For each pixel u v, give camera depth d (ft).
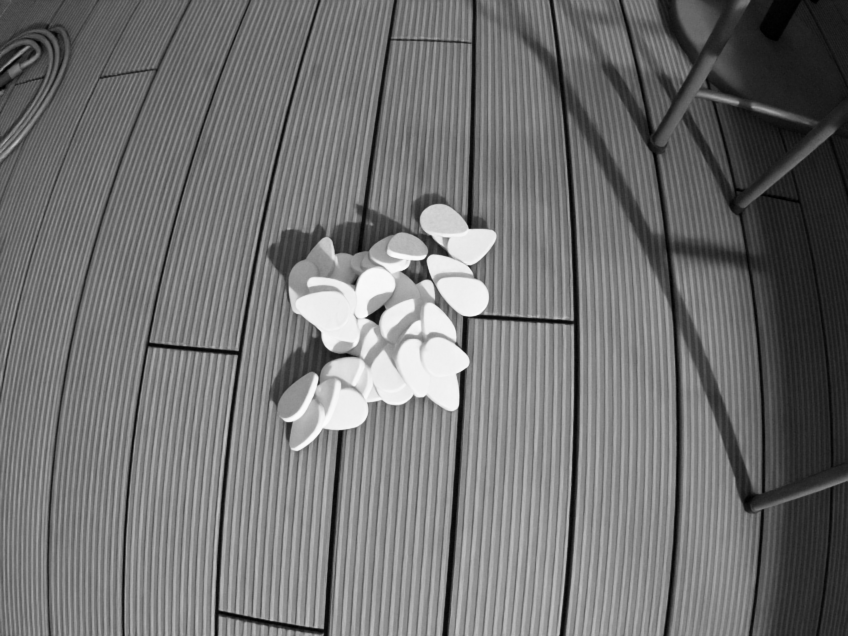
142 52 3.011
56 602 1.991
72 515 2.137
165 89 2.883
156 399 2.314
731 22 1.761
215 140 2.738
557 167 2.635
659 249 2.492
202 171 2.679
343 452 2.239
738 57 2.731
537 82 2.811
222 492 2.210
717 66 2.737
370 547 2.116
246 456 2.236
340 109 2.770
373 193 2.604
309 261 2.403
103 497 2.169
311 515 2.158
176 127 2.782
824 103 2.670
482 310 2.377
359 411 2.196
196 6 3.126
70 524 2.123
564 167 2.635
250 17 3.048
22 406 2.302
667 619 1.984
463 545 2.111
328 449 2.243
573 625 1.985
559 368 2.328
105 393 2.323
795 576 1.967
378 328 2.329
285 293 2.458
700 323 2.375
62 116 2.883
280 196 2.613
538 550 2.094
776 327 2.359
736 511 2.098
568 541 2.123
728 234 2.517
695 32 2.818
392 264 2.344
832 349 2.310
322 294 2.255
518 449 2.227
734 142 2.697
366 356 2.294
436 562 2.092
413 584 2.065
